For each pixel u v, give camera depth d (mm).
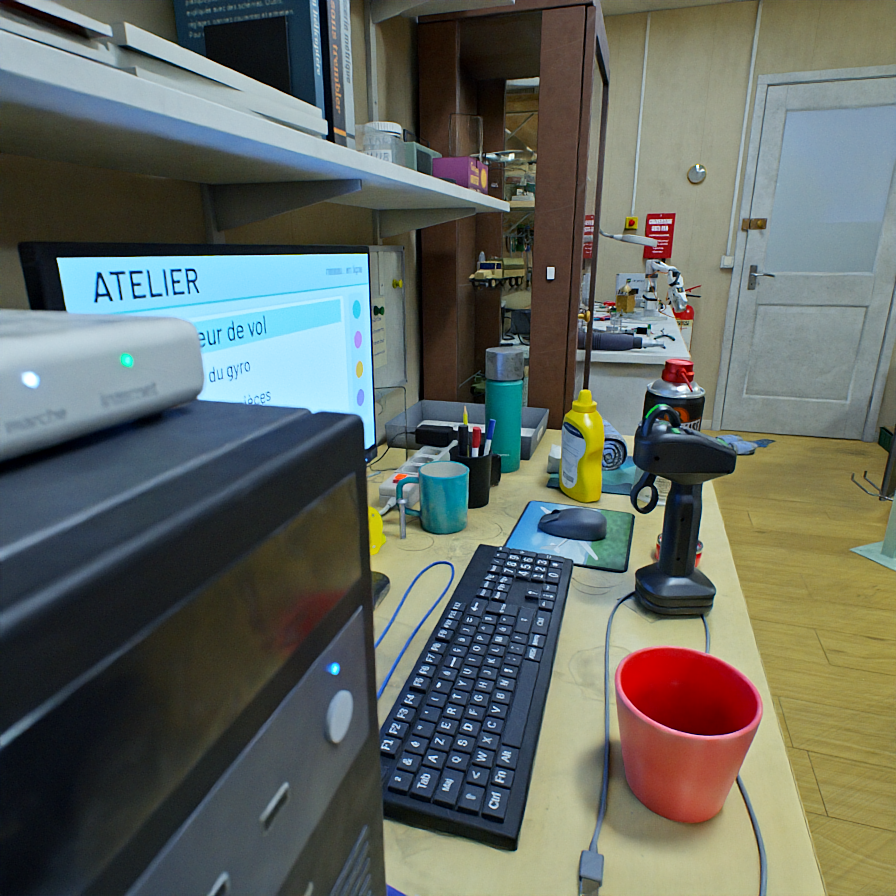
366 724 247
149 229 710
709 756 432
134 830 127
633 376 2047
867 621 2021
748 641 689
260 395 620
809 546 2533
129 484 153
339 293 761
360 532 226
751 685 478
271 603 170
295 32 630
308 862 209
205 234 800
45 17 325
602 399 2101
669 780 452
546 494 1107
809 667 1800
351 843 244
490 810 460
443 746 517
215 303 542
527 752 521
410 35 1381
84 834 115
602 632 706
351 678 228
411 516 1017
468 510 1040
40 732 104
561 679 629
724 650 674
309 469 185
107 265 429
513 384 1159
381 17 1162
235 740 161
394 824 471
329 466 198
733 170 3695
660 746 442
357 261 800
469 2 1221
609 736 553
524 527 968
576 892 421
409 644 686
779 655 1854
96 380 177
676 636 699
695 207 3812
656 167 3811
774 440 3914
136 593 123
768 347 3925
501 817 455
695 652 518
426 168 1241
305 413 224
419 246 1553
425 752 515
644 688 525
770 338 3907
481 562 828
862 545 2540
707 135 3682
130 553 122
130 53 396
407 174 776
